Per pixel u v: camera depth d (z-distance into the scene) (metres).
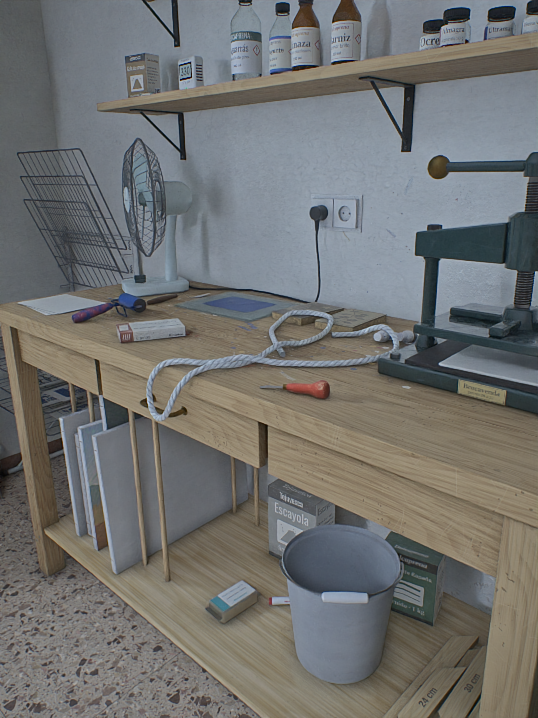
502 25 1.003
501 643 0.718
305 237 1.550
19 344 1.580
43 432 1.687
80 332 1.303
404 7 1.222
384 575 1.284
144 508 1.582
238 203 1.692
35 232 2.318
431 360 0.967
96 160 2.146
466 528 0.737
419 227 1.315
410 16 1.218
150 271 2.074
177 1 1.673
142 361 1.118
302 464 0.918
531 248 0.880
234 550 1.638
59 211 2.374
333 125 1.409
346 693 1.186
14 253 2.273
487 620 1.373
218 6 1.571
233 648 1.302
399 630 1.346
